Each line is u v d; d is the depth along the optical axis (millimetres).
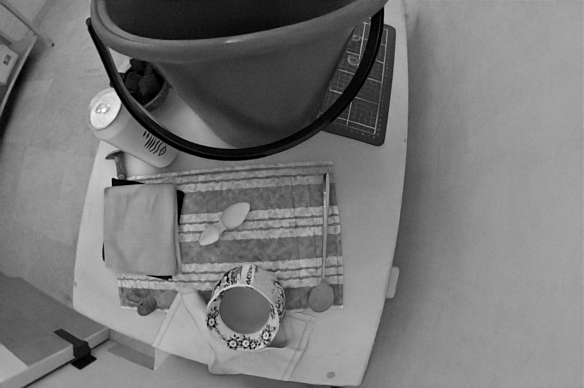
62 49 1384
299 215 373
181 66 155
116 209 363
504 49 257
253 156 321
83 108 1303
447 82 442
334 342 353
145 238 358
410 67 654
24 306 862
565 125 163
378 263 369
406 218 577
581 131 141
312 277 362
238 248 366
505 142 271
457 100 404
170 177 379
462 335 283
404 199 608
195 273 361
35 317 836
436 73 492
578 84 137
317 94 256
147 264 353
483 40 307
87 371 778
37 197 1225
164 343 347
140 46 118
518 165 243
